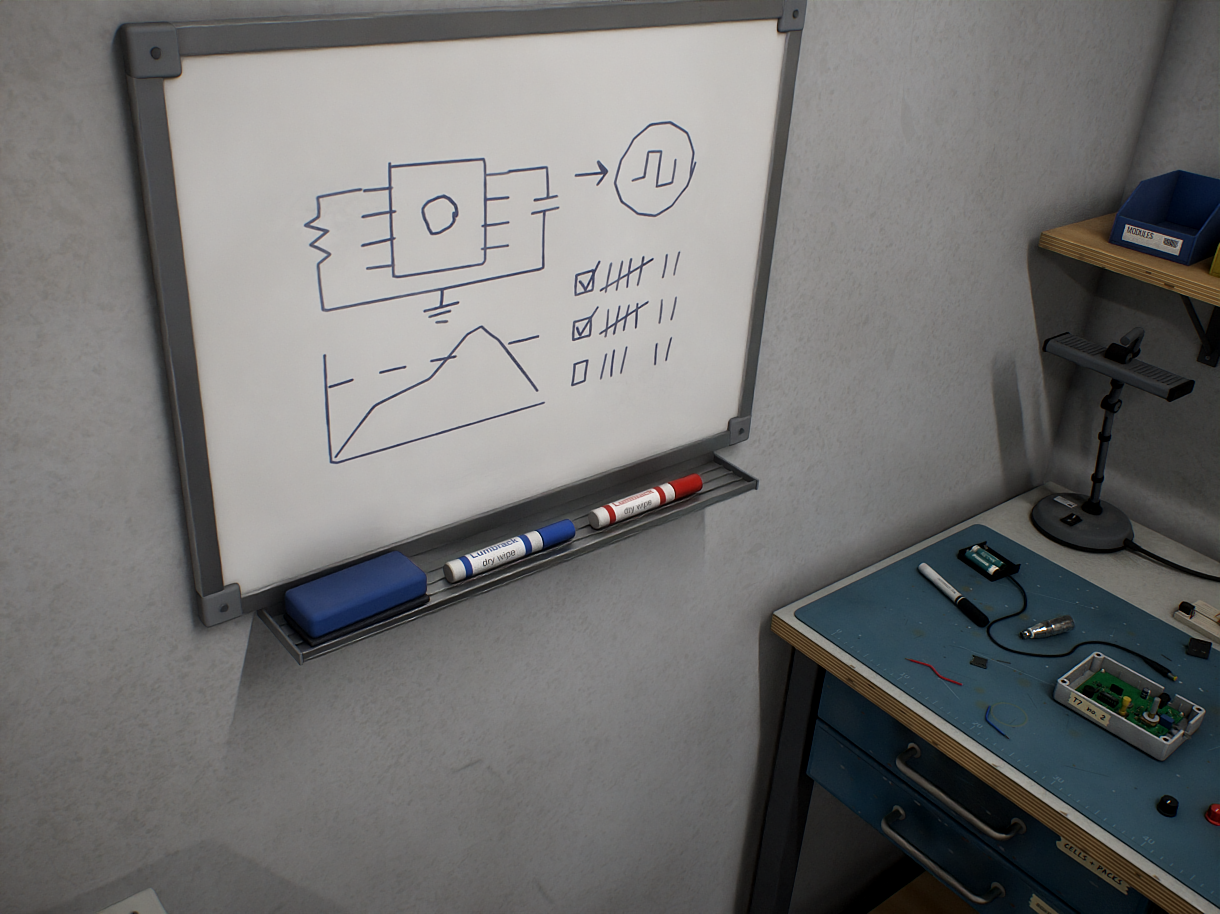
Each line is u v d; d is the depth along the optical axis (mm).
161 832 1002
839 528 1489
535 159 939
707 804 1571
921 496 1587
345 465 947
